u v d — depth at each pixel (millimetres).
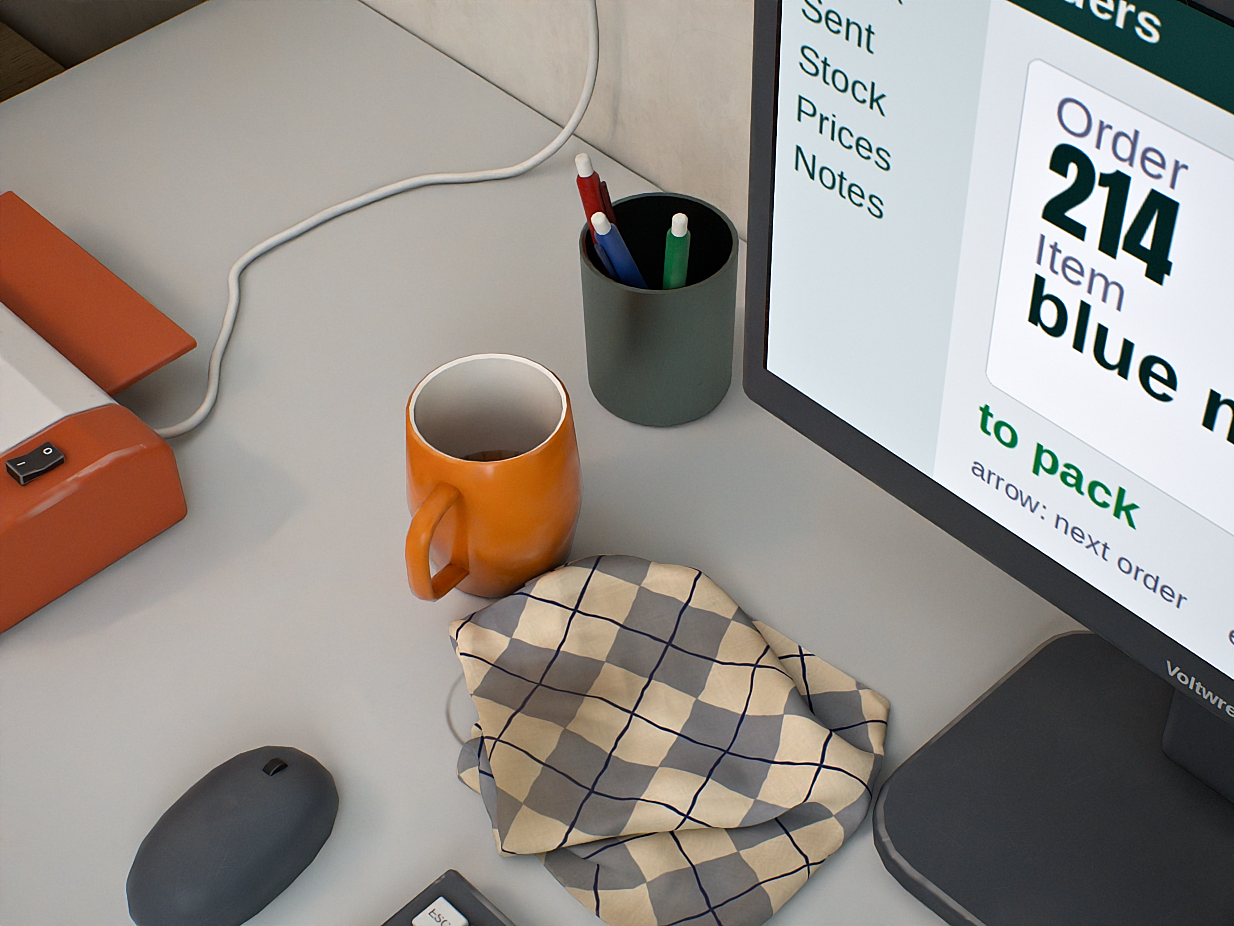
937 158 786
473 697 963
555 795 929
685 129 1215
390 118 1309
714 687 984
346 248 1223
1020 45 726
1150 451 782
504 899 915
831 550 1053
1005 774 938
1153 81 690
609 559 1020
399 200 1252
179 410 1131
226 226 1239
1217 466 760
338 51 1360
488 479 969
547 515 995
